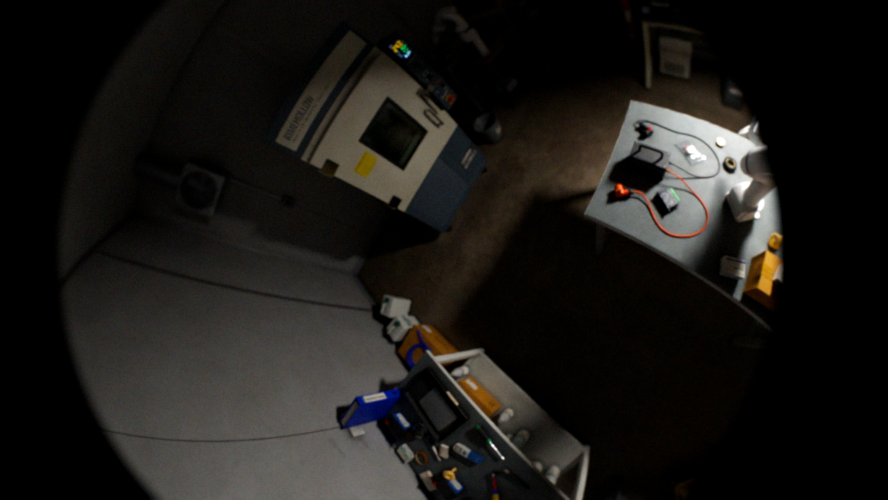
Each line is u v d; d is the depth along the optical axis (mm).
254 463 604
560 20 1850
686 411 591
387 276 2816
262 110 1631
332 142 1168
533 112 1947
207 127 1389
